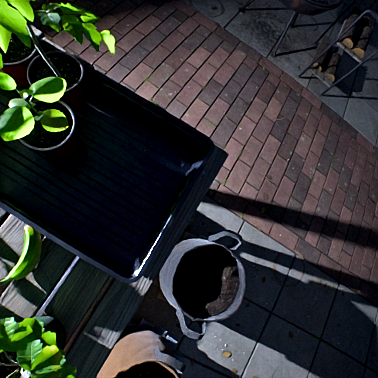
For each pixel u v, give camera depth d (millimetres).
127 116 447
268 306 1258
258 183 1424
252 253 1307
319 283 1376
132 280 330
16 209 320
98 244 381
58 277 355
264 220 1375
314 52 1910
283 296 1295
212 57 1570
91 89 436
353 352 1333
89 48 1339
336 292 1403
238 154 1433
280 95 1656
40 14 231
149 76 1400
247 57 1662
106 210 400
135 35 1448
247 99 1558
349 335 1353
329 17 2132
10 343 224
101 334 351
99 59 1338
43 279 348
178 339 1096
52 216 371
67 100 380
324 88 1821
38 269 349
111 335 355
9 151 377
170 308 1123
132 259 390
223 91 1521
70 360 331
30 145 317
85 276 366
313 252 1419
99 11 1422
